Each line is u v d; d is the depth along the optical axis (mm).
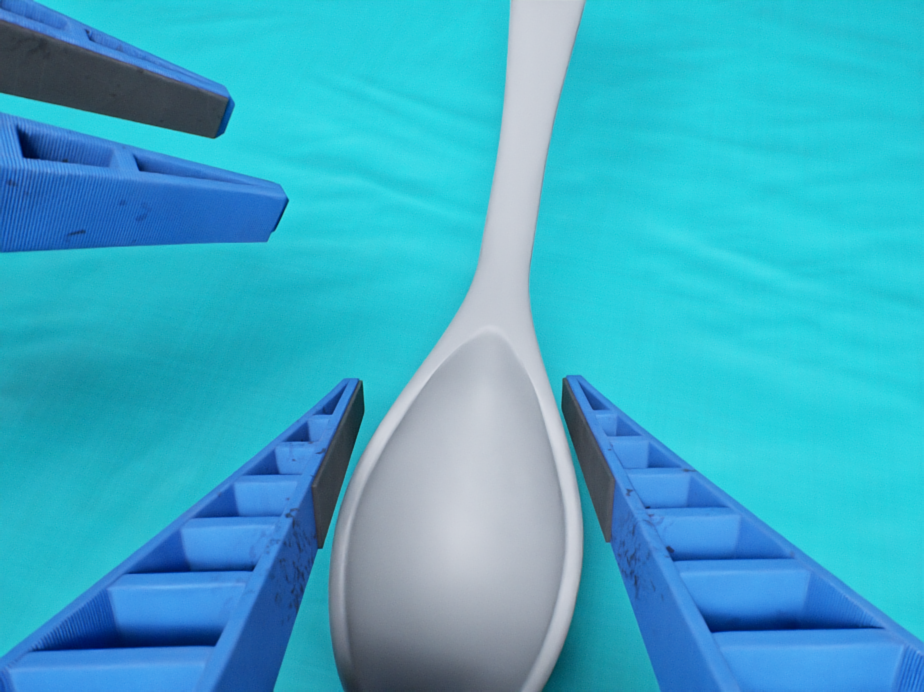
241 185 100
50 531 194
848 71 290
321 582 185
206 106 121
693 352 220
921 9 311
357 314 230
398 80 292
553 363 219
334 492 124
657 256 241
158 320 230
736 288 233
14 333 228
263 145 273
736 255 240
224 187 97
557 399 212
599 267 239
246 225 105
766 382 214
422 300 233
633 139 271
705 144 269
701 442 204
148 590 83
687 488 113
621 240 245
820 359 218
